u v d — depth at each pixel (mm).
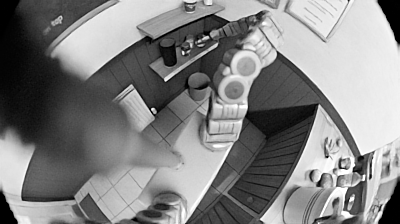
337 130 620
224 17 840
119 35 573
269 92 1065
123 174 1280
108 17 437
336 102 562
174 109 1629
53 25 210
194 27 987
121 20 510
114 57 647
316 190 349
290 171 546
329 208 286
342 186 392
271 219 426
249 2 608
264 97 1155
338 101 543
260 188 728
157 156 188
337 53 391
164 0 592
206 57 1381
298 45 587
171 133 1510
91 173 60
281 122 1177
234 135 507
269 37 304
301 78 723
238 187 1045
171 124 1552
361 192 327
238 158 1426
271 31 301
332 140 589
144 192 516
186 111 1626
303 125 813
